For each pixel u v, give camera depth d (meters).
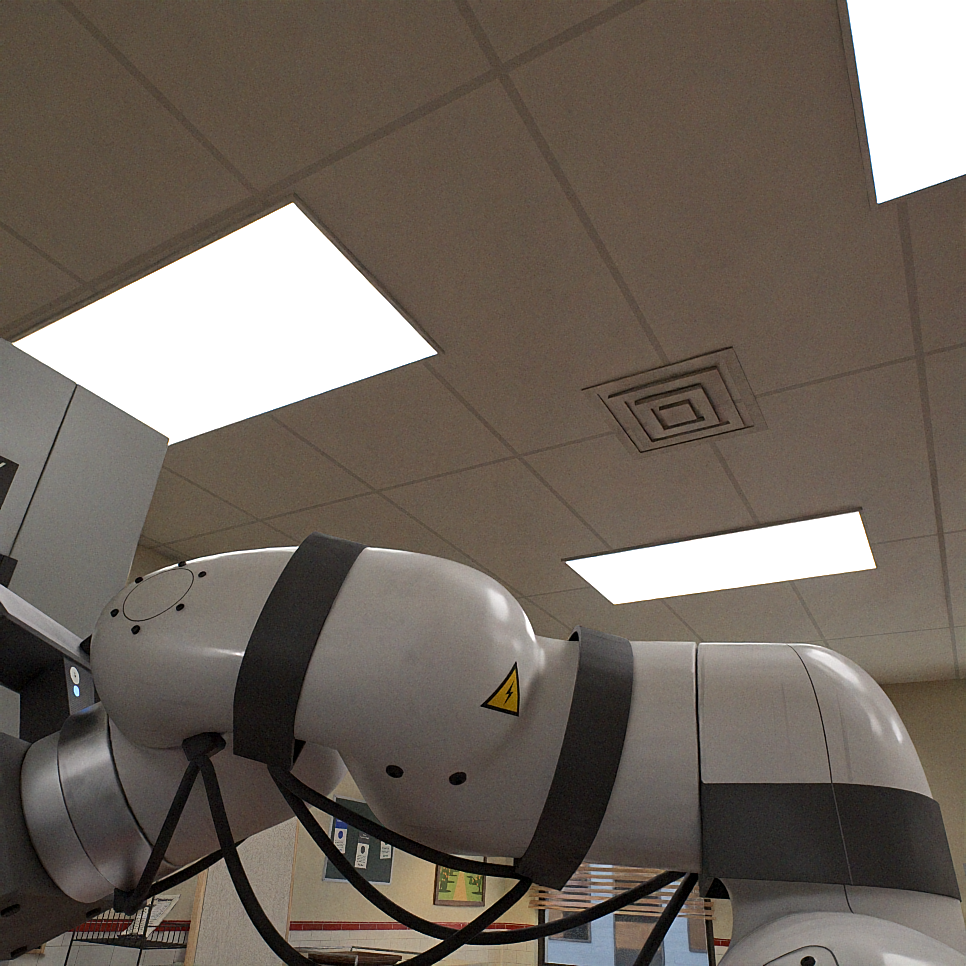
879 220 1.618
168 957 3.112
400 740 0.236
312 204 1.657
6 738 0.291
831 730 0.231
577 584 3.558
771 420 2.295
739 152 1.490
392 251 1.767
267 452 2.617
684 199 1.596
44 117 1.499
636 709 0.248
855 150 1.474
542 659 0.272
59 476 1.055
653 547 3.120
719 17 1.267
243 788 0.291
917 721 4.617
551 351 2.059
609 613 3.890
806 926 0.161
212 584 0.275
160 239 1.770
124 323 2.027
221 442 2.573
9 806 0.273
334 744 0.244
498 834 0.258
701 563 3.240
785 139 1.460
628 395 2.191
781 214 1.617
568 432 2.410
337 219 1.690
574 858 0.257
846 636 4.021
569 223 1.668
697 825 0.236
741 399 2.208
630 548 3.148
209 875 2.526
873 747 0.230
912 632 3.913
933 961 0.141
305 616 0.246
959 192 1.546
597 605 3.794
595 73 1.363
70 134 1.531
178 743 0.271
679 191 1.579
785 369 2.077
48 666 0.328
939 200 1.566
